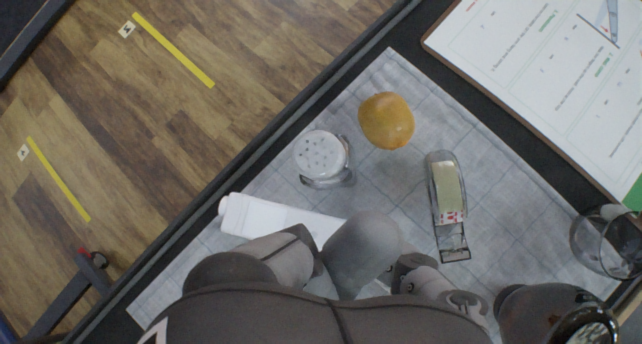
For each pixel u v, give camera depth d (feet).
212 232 1.474
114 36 5.160
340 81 1.453
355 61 1.458
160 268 1.499
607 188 1.246
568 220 1.271
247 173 1.477
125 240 4.830
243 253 0.290
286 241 0.379
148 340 0.222
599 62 1.287
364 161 1.409
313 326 0.215
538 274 1.271
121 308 1.512
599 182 1.254
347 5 4.650
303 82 4.643
